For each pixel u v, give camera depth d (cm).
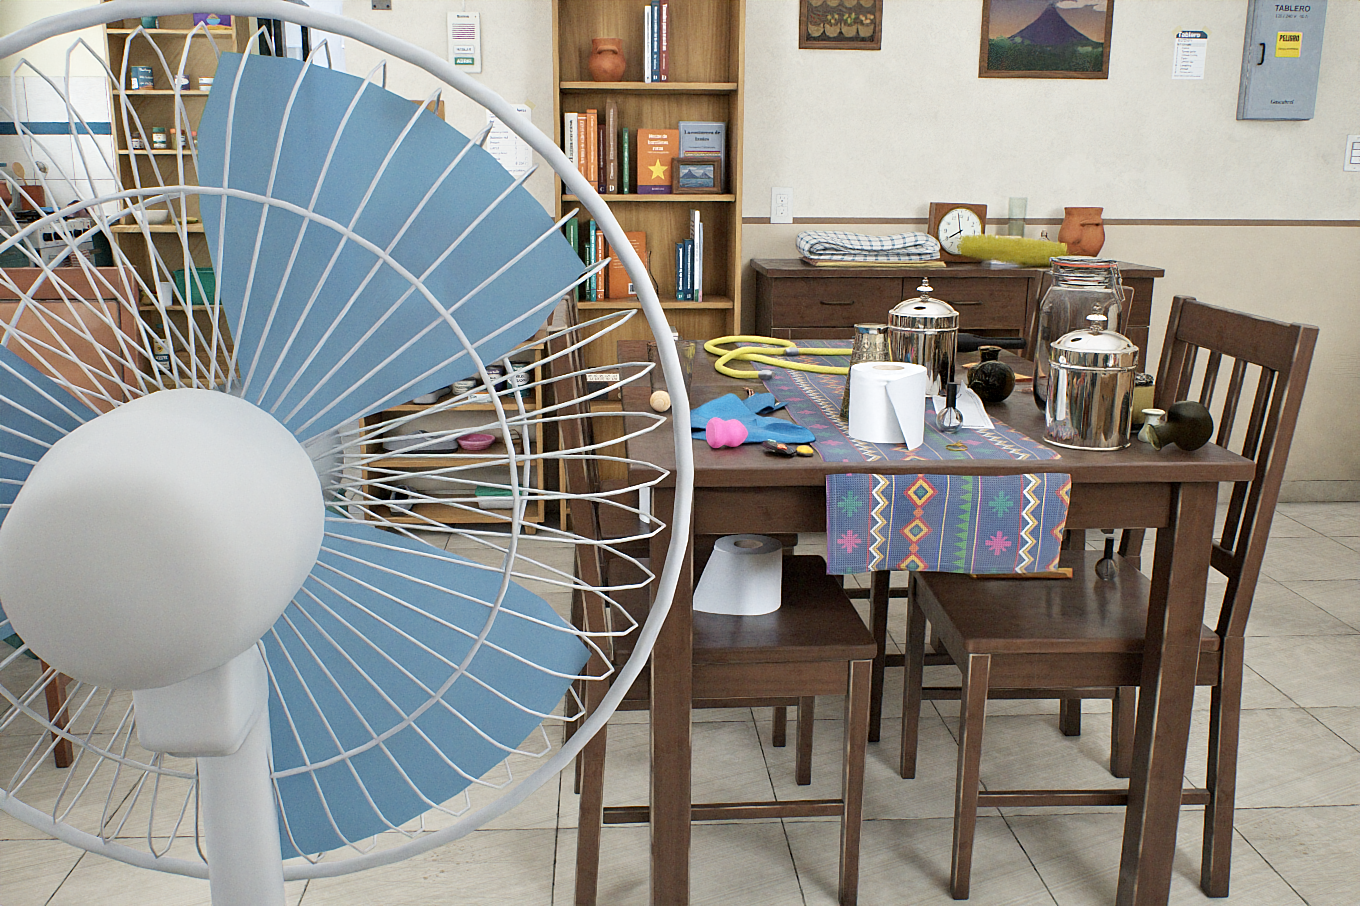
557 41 340.2
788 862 198.0
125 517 39.1
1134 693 221.2
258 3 49.1
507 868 195.9
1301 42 372.1
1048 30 372.3
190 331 48.0
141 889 189.3
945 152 380.6
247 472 42.8
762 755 234.4
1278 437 170.1
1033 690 221.7
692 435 172.1
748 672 174.8
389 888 190.2
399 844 202.7
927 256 358.8
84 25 49.1
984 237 355.5
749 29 368.4
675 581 56.3
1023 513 157.7
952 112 377.8
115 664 40.3
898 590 274.4
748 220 382.3
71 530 39.0
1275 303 398.4
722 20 366.3
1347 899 187.6
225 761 51.6
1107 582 200.6
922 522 157.7
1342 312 400.4
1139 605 190.0
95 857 198.1
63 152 592.4
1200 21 375.2
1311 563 350.5
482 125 370.9
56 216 47.0
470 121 370.4
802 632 178.5
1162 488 164.3
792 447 166.0
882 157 379.9
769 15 367.8
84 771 226.5
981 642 176.2
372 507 372.6
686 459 54.7
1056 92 378.0
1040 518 158.2
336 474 58.5
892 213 384.3
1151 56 377.0
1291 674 272.6
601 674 172.3
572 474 164.9
